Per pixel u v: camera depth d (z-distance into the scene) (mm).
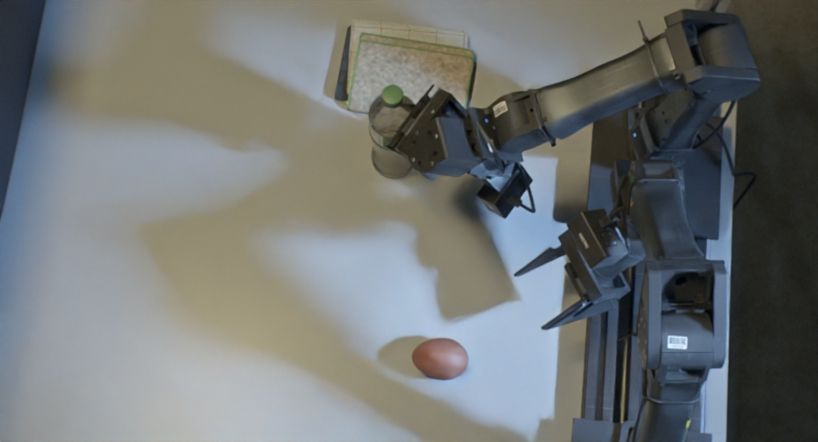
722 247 2002
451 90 2044
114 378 1927
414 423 1913
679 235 1578
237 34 2094
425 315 1961
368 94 2041
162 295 1965
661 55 1574
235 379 1929
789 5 2906
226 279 1974
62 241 1988
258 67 2077
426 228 2002
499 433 1911
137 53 2081
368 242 1994
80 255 1982
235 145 2038
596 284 1780
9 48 1964
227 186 2018
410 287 1974
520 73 2080
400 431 1909
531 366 1940
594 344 1910
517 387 1931
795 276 2724
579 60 2088
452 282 1977
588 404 1884
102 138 2038
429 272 1981
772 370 2665
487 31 2101
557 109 1630
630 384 1894
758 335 2685
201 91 2064
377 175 2026
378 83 2046
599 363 1909
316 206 2010
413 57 2060
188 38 2090
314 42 2092
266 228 1998
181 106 2056
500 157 1683
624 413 1909
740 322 2693
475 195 2019
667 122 1769
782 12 2901
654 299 1508
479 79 2077
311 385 1928
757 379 2659
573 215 2011
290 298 1966
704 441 1865
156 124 2046
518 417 1918
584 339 1954
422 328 1955
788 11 2902
